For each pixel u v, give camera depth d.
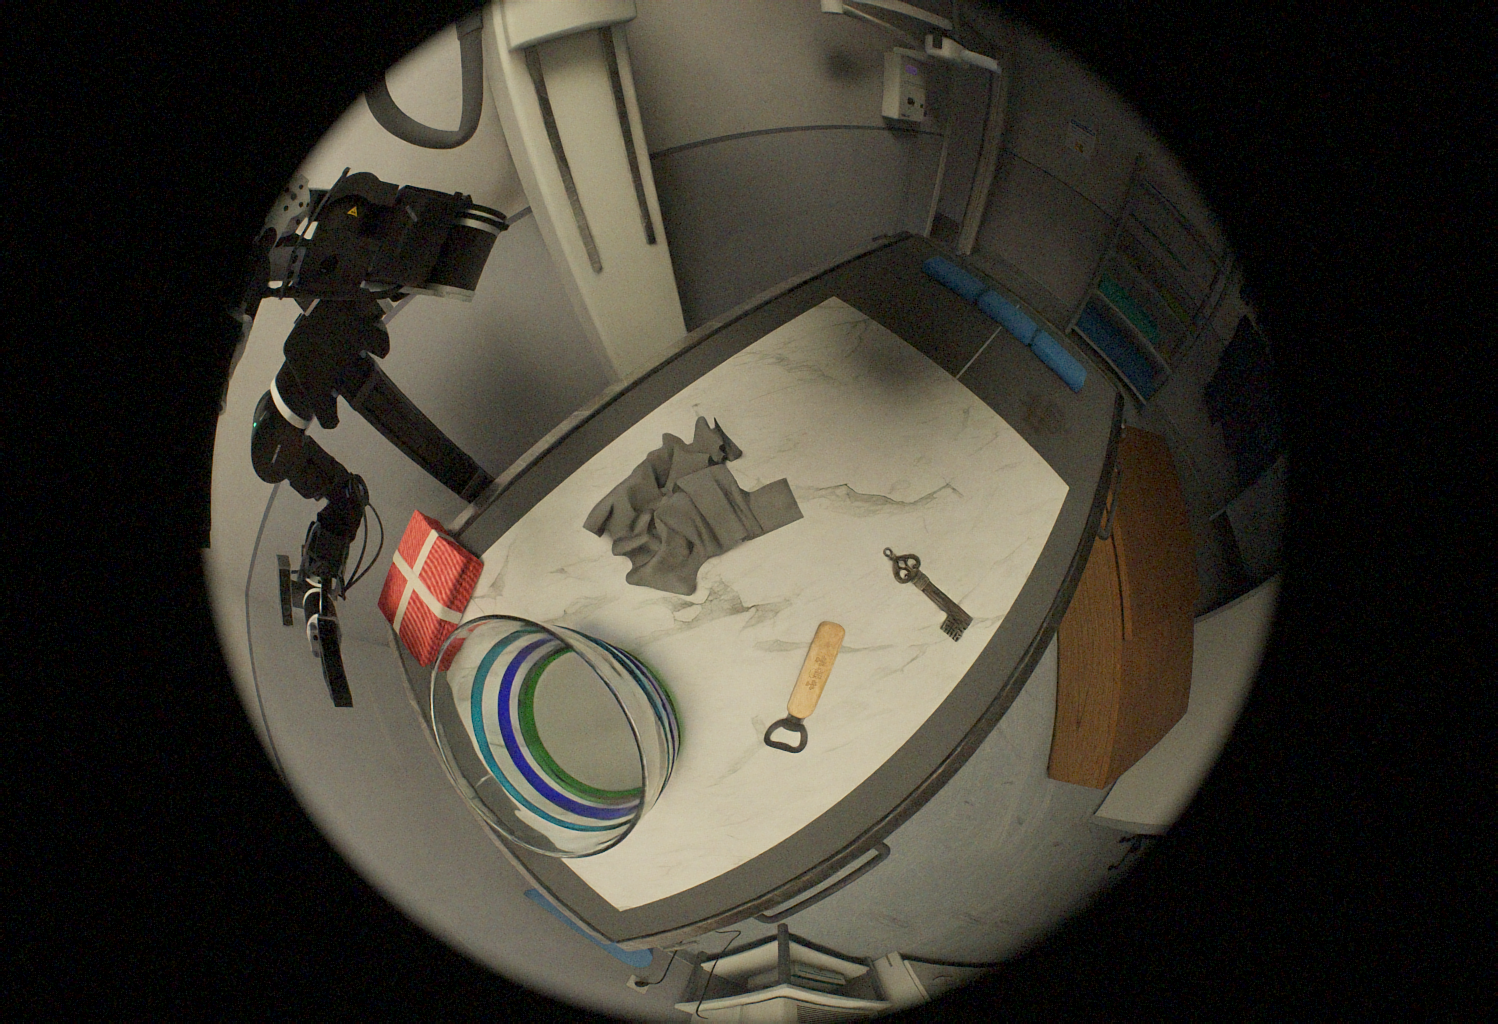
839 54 0.436
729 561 0.439
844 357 0.568
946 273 0.642
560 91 0.206
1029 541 0.416
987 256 2.121
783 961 0.322
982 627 0.376
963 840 0.679
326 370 0.188
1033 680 0.944
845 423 0.513
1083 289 1.544
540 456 0.520
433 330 0.499
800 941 0.501
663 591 0.427
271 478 0.137
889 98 0.623
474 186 0.350
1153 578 0.618
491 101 0.216
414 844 0.236
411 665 0.374
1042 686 0.923
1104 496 0.422
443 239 0.159
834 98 0.600
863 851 0.256
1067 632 0.922
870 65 0.494
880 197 1.099
